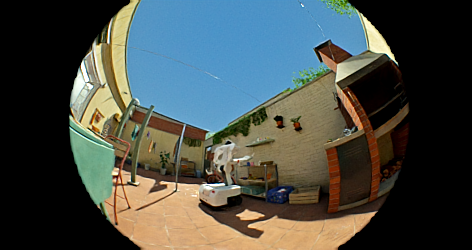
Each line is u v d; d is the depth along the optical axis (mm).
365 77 389
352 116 651
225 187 1298
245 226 520
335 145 649
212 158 3927
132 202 312
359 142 435
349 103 622
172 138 4620
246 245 213
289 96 2153
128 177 950
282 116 2165
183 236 215
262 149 2304
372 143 292
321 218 305
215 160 1767
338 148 621
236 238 313
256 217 710
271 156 2035
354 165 402
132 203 295
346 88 634
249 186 1924
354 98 528
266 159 2106
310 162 1330
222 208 1002
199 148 5441
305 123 1666
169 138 4502
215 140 4339
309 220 367
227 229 458
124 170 1198
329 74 1356
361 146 403
